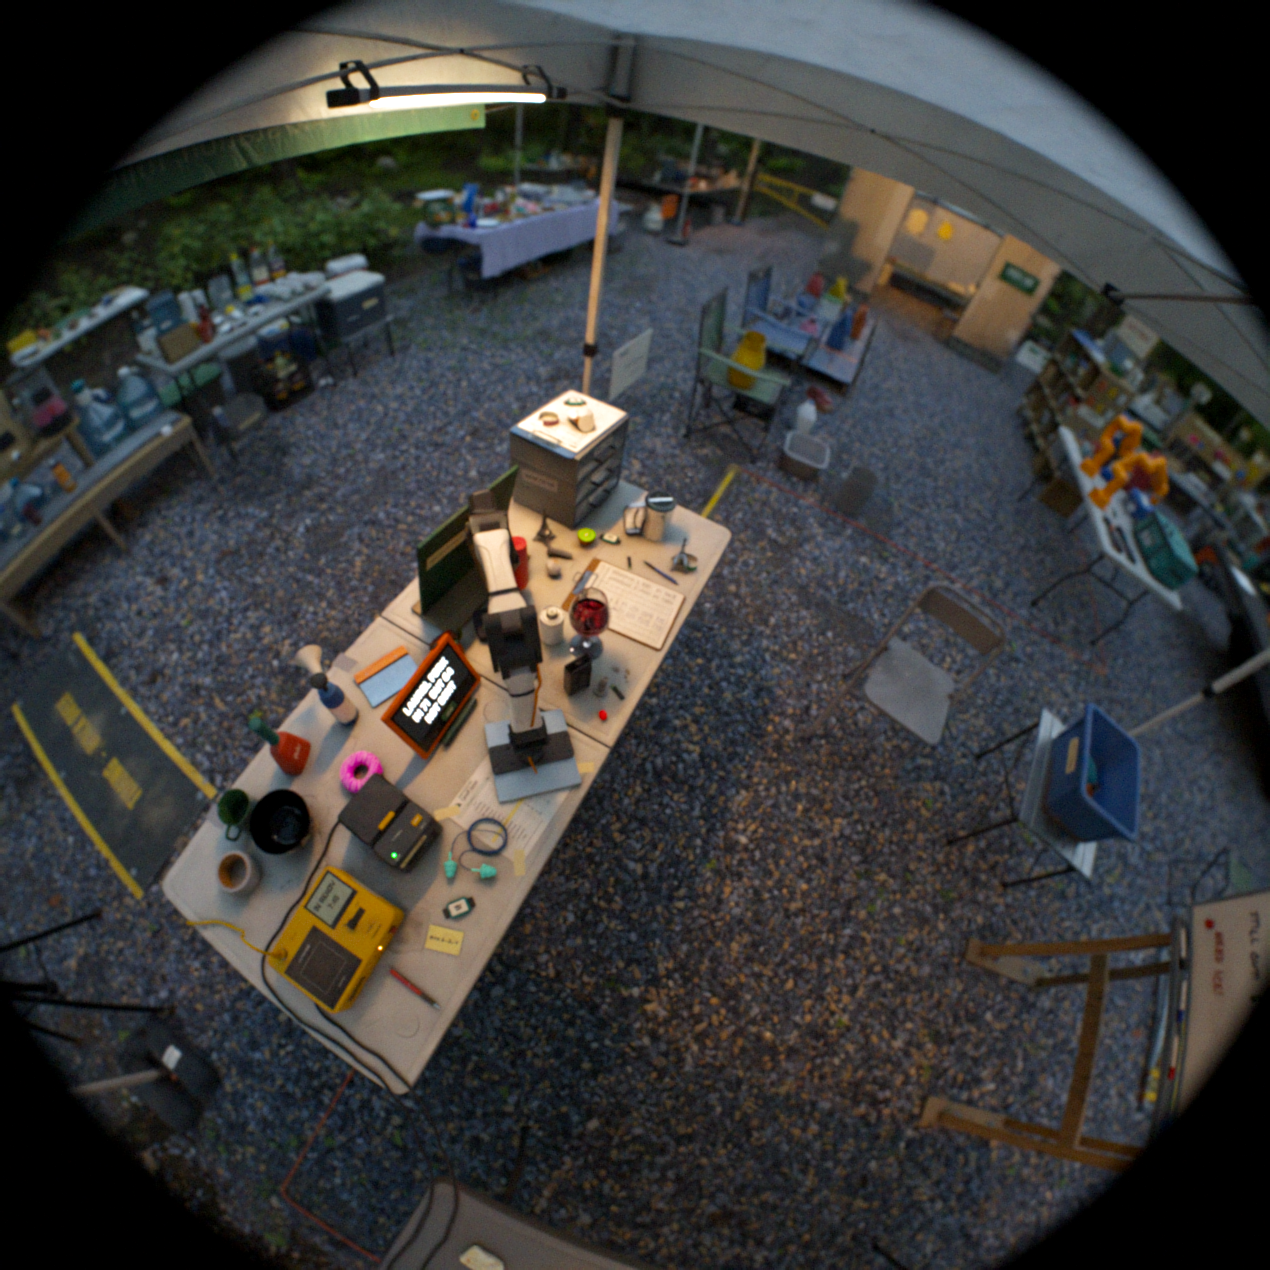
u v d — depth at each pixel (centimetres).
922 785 208.3
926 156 83.7
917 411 418.0
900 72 66.1
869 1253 102.0
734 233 715.9
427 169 834.6
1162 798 223.9
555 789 111.7
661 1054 141.1
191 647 189.0
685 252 586.0
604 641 135.7
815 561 274.0
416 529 244.4
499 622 78.1
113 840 138.2
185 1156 88.7
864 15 52.1
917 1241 103.3
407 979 85.6
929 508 328.1
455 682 114.5
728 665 227.7
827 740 213.5
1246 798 236.0
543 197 420.2
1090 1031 112.3
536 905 161.9
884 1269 97.6
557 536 153.8
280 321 298.0
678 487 289.3
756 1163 122.4
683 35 80.0
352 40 42.6
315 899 84.2
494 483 115.0
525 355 354.3
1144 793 224.3
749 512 287.6
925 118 76.1
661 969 156.7
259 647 195.5
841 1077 140.0
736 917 169.4
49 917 115.0
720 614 242.5
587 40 78.2
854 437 361.3
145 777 154.3
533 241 389.9
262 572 215.6
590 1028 143.0
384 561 230.0
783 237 774.8
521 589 136.2
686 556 152.8
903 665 184.5
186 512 229.9
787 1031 148.6
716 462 308.2
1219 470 344.3
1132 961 167.9
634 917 164.3
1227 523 342.5
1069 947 130.3
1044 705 246.8
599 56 85.3
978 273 650.1
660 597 145.9
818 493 310.1
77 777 145.4
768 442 334.0
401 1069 76.0
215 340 204.9
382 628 127.4
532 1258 58.7
